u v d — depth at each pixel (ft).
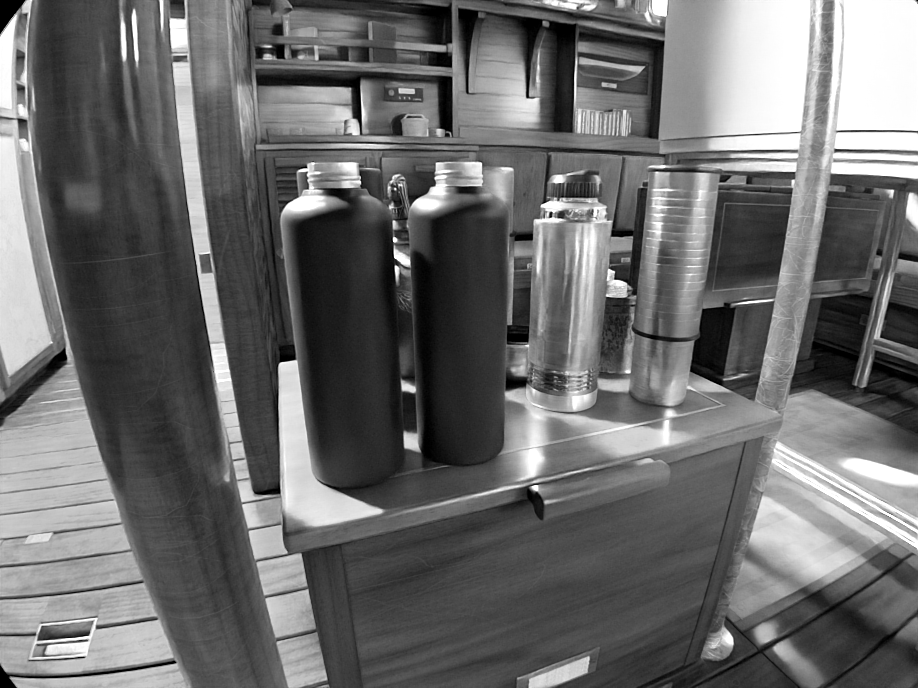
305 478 1.378
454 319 1.279
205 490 1.146
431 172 6.573
